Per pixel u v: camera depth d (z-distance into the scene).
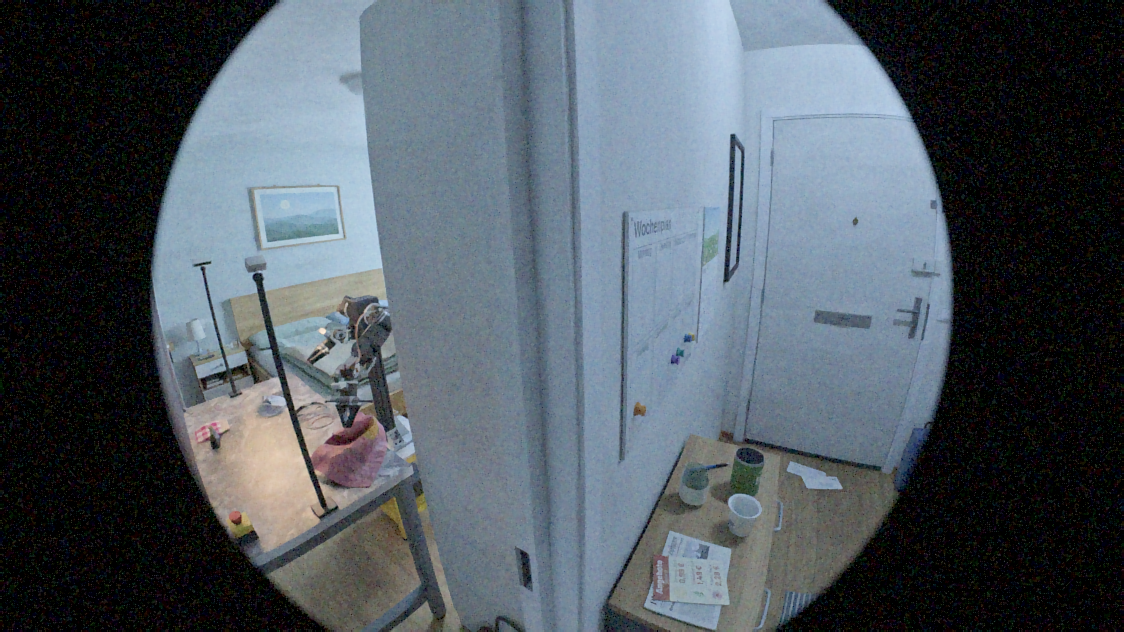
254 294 3.124
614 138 0.448
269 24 1.135
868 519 1.485
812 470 1.938
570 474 0.449
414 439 1.024
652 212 0.577
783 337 2.014
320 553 1.528
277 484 0.973
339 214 3.800
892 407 1.723
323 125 2.843
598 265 0.420
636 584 0.640
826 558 1.345
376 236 4.222
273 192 3.195
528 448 0.431
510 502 0.502
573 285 0.390
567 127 0.347
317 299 3.661
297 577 1.361
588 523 0.482
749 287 2.066
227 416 1.333
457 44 0.603
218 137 2.557
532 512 0.456
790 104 1.721
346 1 1.144
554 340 0.413
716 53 1.030
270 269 3.265
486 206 0.396
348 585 1.373
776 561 1.405
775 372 2.080
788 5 1.226
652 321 0.638
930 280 1.504
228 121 2.227
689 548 0.703
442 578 1.451
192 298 2.684
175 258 2.519
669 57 0.619
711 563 0.658
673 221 0.691
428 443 0.978
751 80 1.797
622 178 0.481
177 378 2.574
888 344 1.692
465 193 0.673
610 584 0.654
